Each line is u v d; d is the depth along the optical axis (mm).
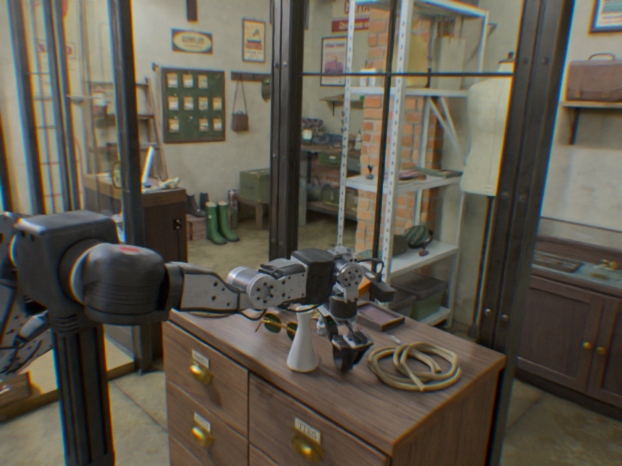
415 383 1026
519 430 2287
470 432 1135
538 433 2271
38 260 750
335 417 948
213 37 5032
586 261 2327
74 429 870
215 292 785
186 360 1325
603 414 2425
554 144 2767
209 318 1292
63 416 884
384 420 912
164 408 2359
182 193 2672
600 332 2325
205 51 4995
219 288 789
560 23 978
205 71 5018
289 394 1053
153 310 733
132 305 687
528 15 1015
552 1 980
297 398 1040
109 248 702
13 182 4034
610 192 2615
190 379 1328
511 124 1076
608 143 2583
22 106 3242
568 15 996
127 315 689
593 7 2511
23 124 3286
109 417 899
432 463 1020
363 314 1320
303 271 883
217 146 5345
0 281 879
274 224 1682
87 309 697
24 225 765
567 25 1004
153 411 2335
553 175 2798
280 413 1072
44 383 2423
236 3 5135
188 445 1402
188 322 1279
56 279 740
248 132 5598
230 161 5508
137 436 2165
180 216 2700
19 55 3131
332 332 1105
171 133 4911
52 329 841
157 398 2433
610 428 2323
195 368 1273
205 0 4883
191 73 4925
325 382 1025
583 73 2487
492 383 1168
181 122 4962
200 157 5225
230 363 1177
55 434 2161
